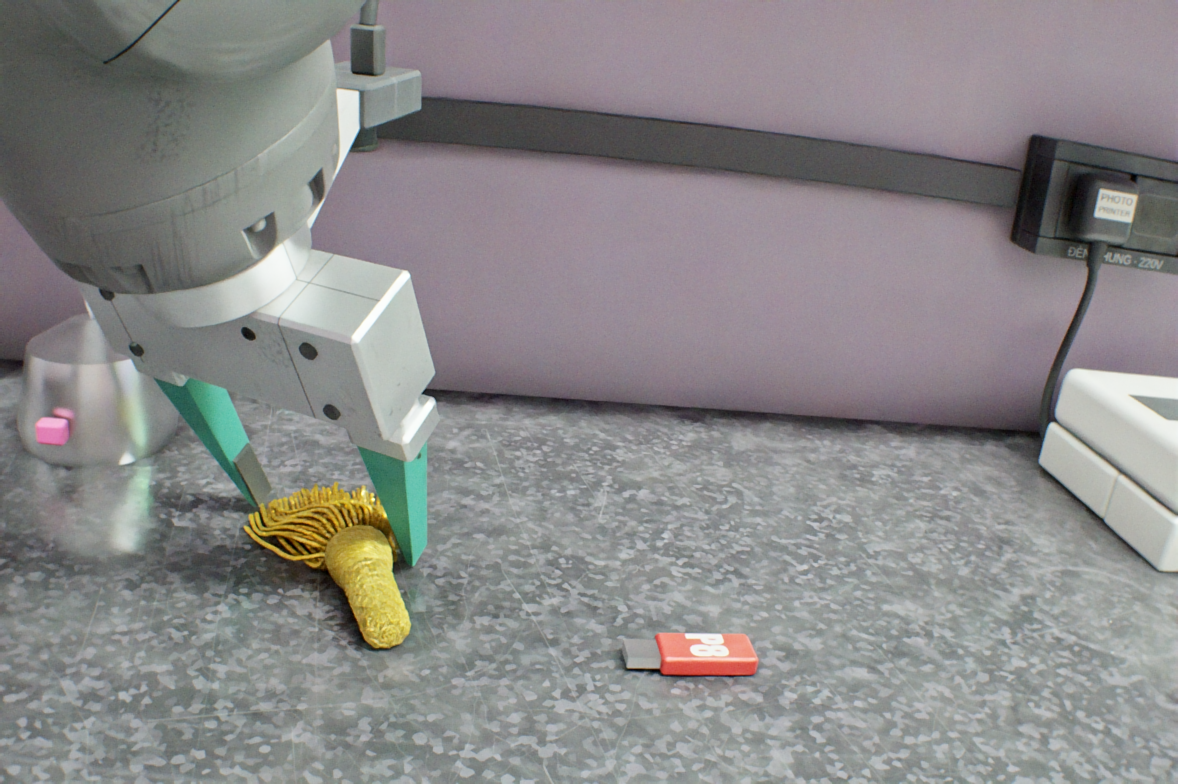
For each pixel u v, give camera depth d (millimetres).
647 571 422
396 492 357
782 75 553
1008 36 552
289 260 296
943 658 376
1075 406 546
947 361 624
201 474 461
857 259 595
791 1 538
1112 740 330
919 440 605
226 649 337
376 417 307
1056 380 578
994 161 579
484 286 584
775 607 404
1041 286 610
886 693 352
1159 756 321
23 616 335
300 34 197
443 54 535
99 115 208
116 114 210
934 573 443
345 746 298
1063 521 510
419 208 565
